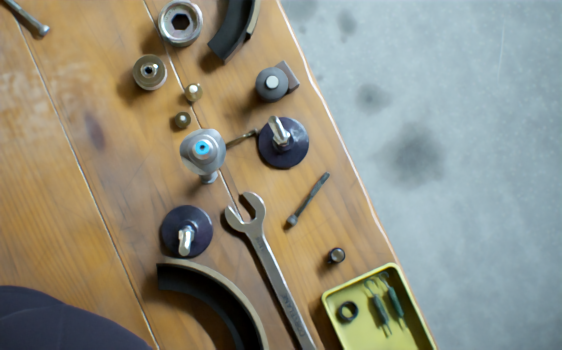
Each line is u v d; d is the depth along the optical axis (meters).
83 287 1.188
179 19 1.218
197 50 1.214
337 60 2.074
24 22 1.217
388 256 1.192
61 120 1.206
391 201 2.048
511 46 2.078
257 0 1.188
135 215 1.196
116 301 1.186
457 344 2.022
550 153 2.058
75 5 1.219
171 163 1.202
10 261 1.190
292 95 1.210
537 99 2.068
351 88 2.069
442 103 2.067
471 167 2.055
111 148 1.203
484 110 2.066
